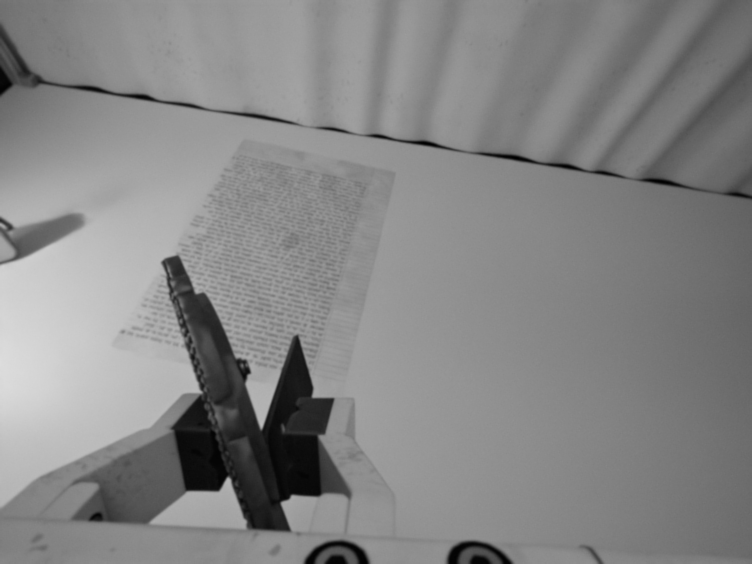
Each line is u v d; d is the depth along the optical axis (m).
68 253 0.538
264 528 0.080
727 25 0.562
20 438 0.407
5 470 0.390
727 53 0.588
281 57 0.663
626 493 0.446
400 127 0.748
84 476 0.072
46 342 0.466
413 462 0.438
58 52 0.696
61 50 0.694
